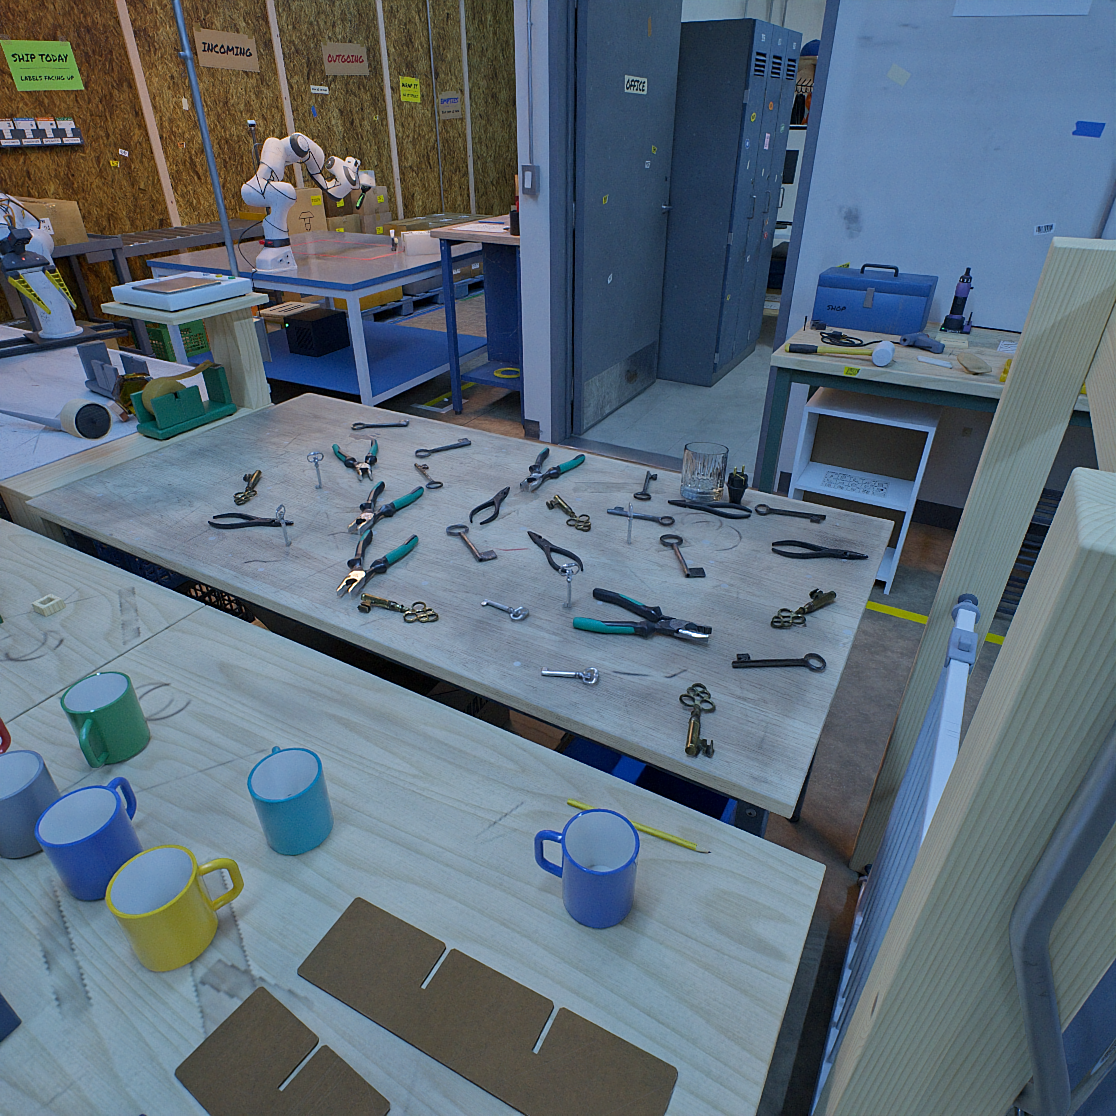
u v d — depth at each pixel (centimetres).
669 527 133.9
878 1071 52.0
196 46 502.9
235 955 70.2
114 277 495.5
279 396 436.1
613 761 149.0
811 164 260.9
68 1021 65.1
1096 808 32.9
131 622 116.0
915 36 231.7
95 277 485.0
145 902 71.3
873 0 232.7
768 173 431.8
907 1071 50.4
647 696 95.3
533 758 91.5
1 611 118.6
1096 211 229.7
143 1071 61.7
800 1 549.4
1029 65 221.8
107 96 463.6
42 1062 62.3
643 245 388.0
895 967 46.8
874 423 254.0
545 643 104.8
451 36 710.9
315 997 66.9
